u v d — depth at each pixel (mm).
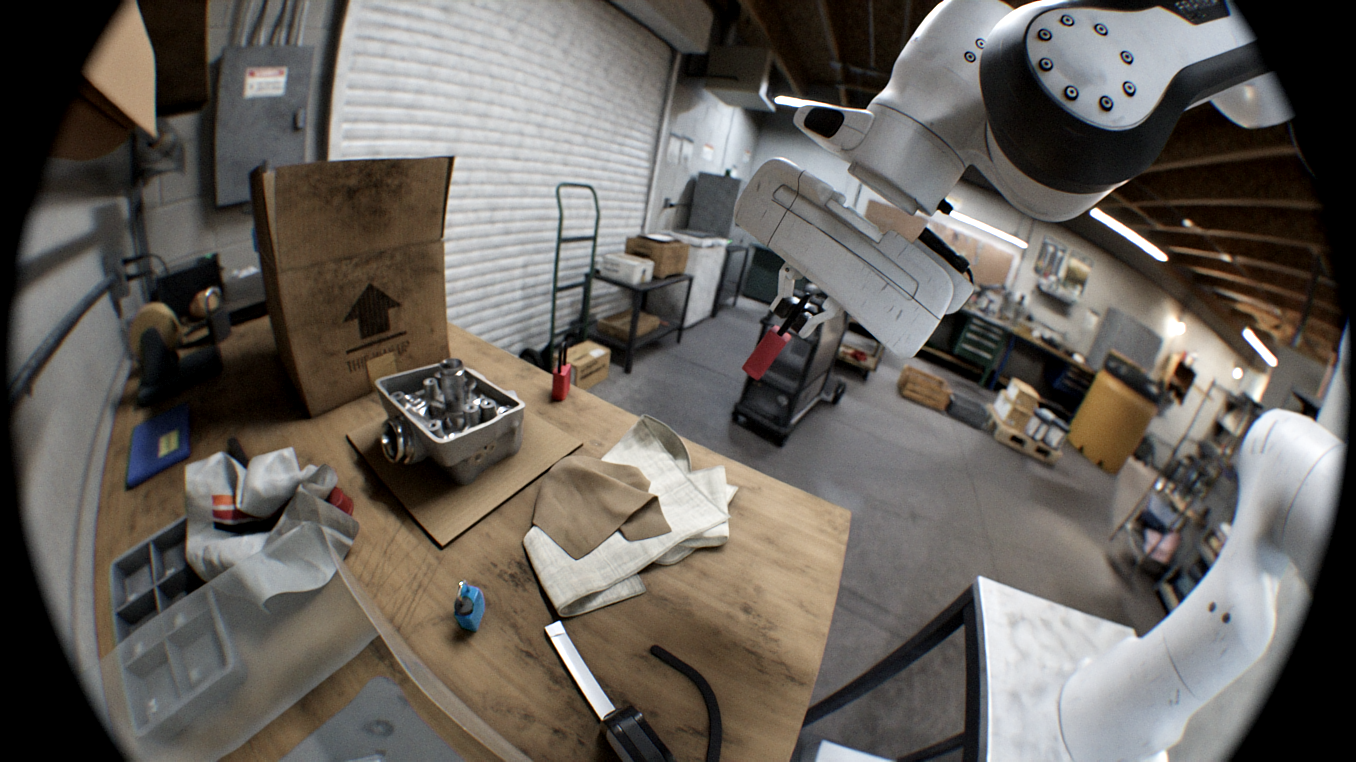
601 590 297
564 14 1469
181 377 295
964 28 134
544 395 558
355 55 777
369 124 990
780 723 212
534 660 231
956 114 168
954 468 2200
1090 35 52
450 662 207
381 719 147
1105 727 108
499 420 371
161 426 219
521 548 322
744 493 451
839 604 1225
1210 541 715
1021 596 321
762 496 451
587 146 2166
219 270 535
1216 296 1782
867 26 2218
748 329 3881
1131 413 2280
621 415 552
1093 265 3068
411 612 230
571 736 184
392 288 440
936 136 179
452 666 205
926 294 229
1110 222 2207
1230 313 1653
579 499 370
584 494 374
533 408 523
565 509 357
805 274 290
